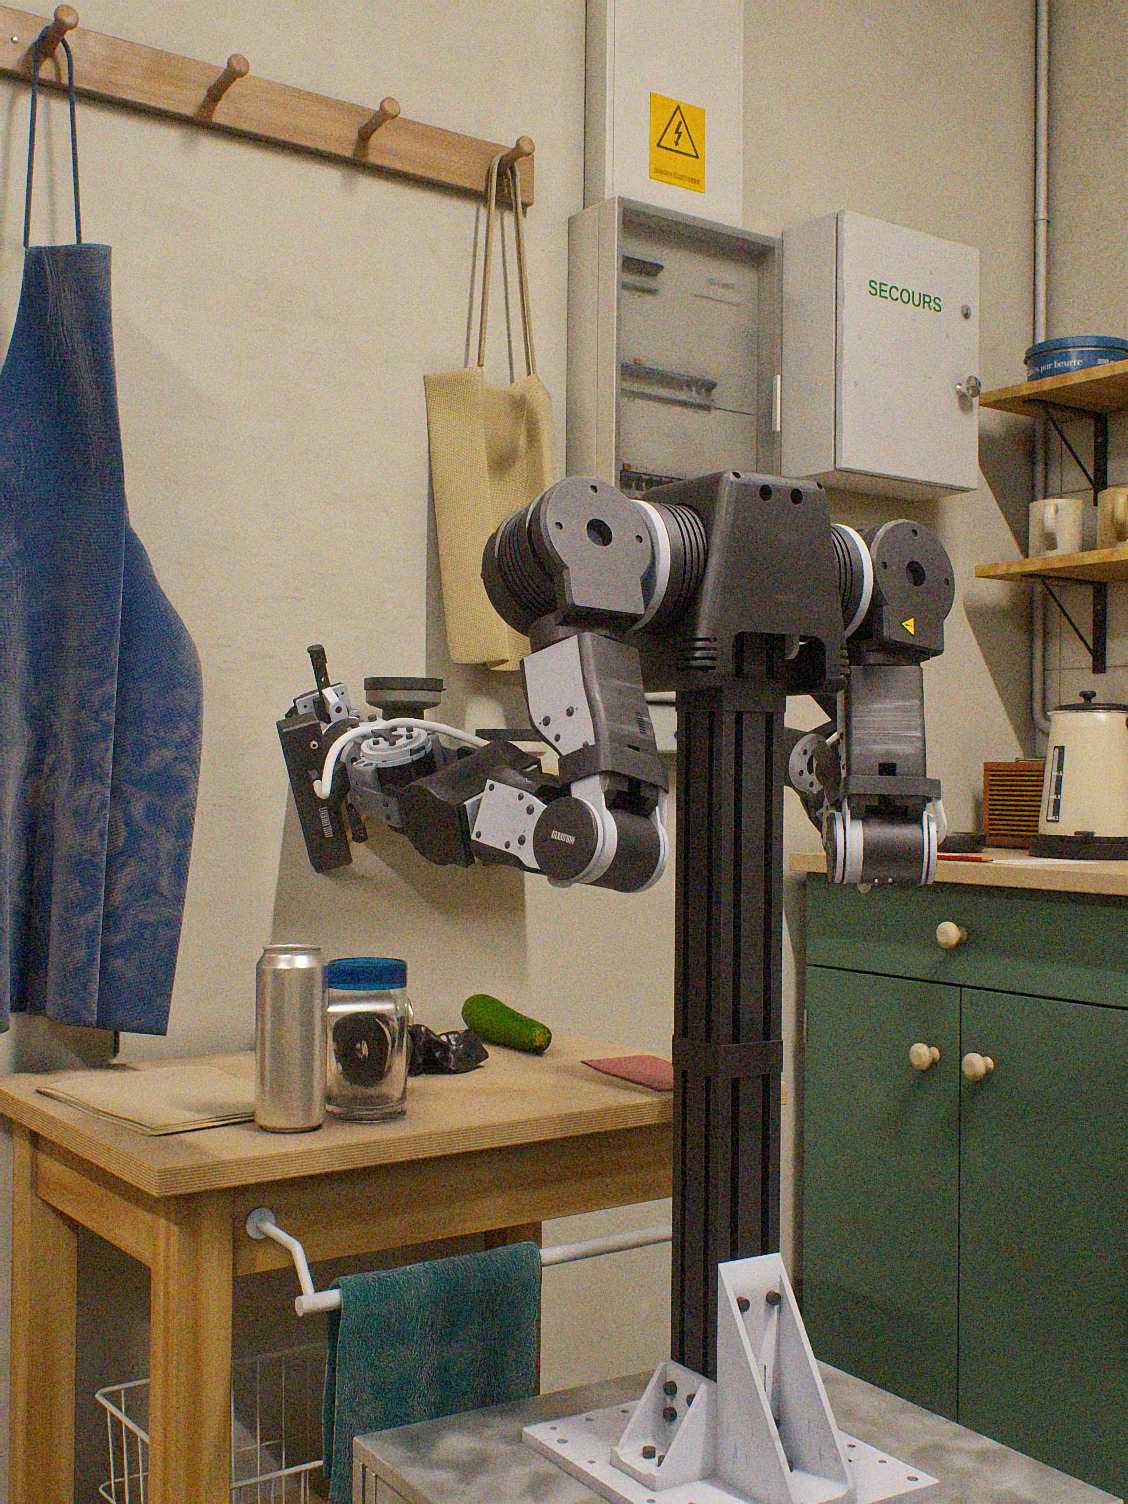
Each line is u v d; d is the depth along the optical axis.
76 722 1.782
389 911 2.114
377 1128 1.548
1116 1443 2.041
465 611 2.096
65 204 1.871
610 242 2.205
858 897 2.406
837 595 1.287
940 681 2.726
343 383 2.078
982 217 2.791
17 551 1.797
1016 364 2.842
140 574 1.830
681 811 1.307
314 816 1.294
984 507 2.792
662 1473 1.230
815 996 2.474
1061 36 2.852
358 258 2.091
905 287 2.488
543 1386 2.252
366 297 2.097
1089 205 2.800
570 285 2.276
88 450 1.796
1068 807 2.360
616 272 2.196
